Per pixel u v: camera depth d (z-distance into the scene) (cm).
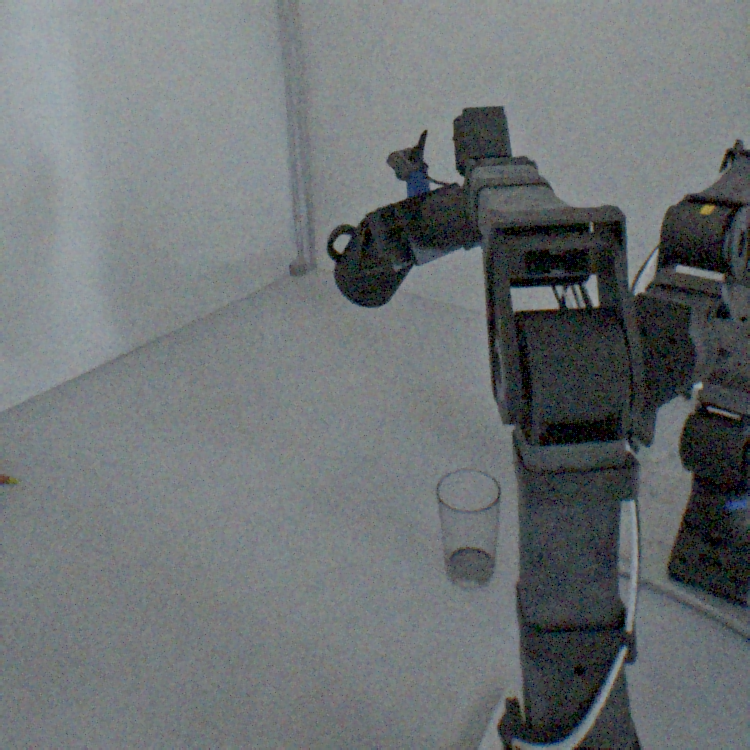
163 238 129.3
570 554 42.1
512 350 39.9
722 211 60.0
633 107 109.0
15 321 108.1
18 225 107.9
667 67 104.9
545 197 52.8
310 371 116.2
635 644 42.0
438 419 101.7
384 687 61.3
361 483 89.0
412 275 142.0
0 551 78.9
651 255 77.9
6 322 106.9
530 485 40.7
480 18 122.5
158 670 64.1
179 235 132.1
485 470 90.3
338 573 74.4
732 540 72.1
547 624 42.3
